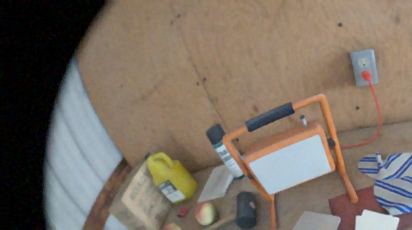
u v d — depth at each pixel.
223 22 0.344
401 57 0.484
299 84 0.554
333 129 0.389
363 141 0.622
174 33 0.304
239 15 0.341
